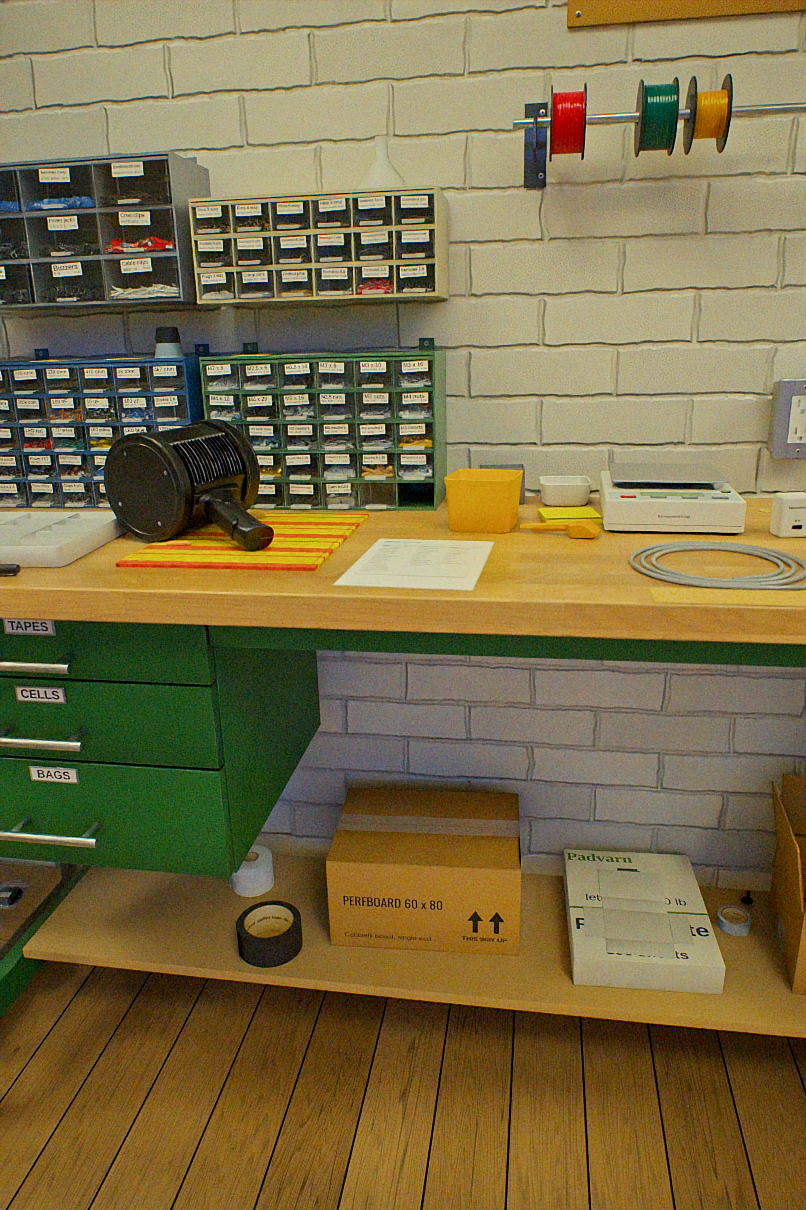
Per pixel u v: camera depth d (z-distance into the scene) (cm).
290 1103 131.9
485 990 124.7
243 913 135.6
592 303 125.5
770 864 148.8
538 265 125.1
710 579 85.9
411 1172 120.4
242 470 112.8
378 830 137.5
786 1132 124.6
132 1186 119.2
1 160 133.1
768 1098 130.3
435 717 150.7
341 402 121.2
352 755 155.8
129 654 97.3
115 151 129.9
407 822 139.5
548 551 99.9
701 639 80.5
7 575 95.1
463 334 129.9
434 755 153.0
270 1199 117.0
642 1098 131.1
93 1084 136.1
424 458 121.8
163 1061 140.2
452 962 130.5
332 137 124.3
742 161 116.6
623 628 81.4
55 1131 127.9
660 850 151.5
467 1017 147.9
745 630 79.5
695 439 129.0
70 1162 122.9
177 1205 116.4
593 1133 125.6
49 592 90.6
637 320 125.2
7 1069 139.2
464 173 122.9
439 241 115.3
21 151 132.2
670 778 146.9
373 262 115.0
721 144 109.5
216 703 98.8
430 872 128.4
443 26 117.5
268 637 94.1
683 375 126.5
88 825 105.9
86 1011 151.2
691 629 80.4
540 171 120.9
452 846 132.7
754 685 139.3
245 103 124.8
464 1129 126.8
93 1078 137.2
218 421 114.1
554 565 93.9
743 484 129.9
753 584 83.9
